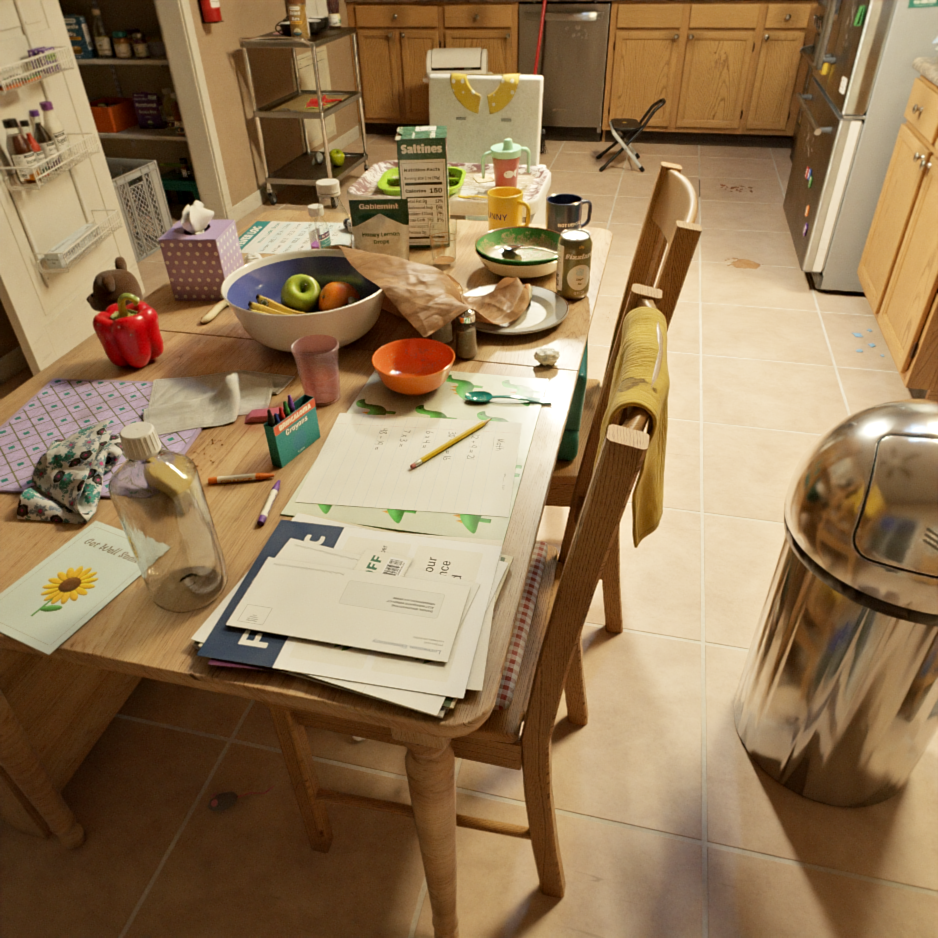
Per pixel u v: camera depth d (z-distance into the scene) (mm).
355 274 1398
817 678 1255
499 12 4990
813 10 4599
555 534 2030
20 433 1115
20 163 2389
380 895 1295
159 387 1212
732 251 3647
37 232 2600
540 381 1205
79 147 2863
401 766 1490
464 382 1208
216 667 764
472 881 1310
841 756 1313
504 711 1051
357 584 830
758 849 1342
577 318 1392
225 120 3966
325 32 4086
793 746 1367
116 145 4408
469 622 787
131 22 3967
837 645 1194
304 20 3815
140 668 772
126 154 4427
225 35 3871
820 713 1285
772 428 2414
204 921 1268
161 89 4143
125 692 1560
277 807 1427
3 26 2420
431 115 2278
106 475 1025
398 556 866
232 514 959
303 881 1316
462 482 996
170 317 1438
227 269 1476
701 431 2412
